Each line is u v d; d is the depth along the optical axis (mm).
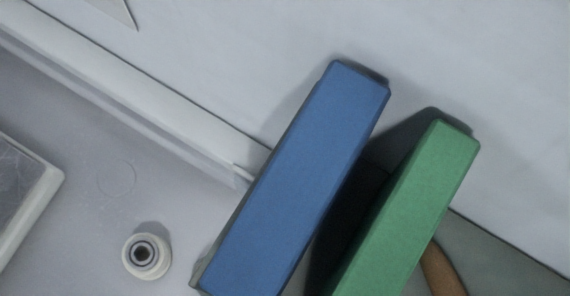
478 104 460
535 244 655
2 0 974
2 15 969
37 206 1175
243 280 446
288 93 675
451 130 469
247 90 747
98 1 748
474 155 467
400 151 639
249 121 867
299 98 669
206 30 645
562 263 659
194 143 938
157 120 943
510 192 571
